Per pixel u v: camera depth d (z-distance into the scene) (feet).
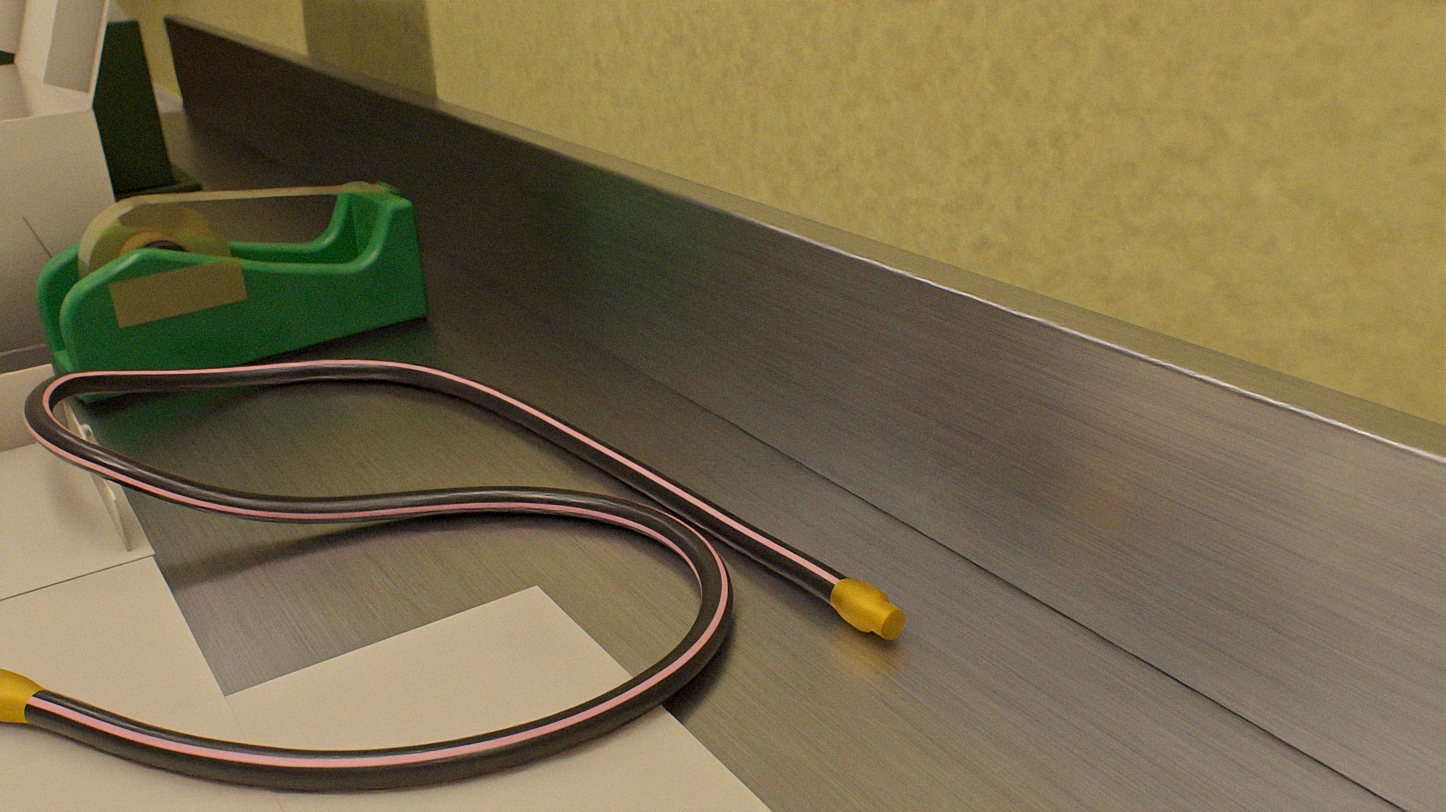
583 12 1.680
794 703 1.020
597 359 1.737
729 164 1.481
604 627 1.134
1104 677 1.032
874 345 1.240
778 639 1.104
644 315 1.630
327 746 0.990
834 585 1.121
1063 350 1.030
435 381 1.639
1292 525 0.890
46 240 1.849
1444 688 0.824
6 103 2.334
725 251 1.425
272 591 1.217
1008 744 0.962
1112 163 1.014
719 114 1.471
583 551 1.259
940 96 1.158
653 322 1.614
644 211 1.558
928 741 0.970
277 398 1.662
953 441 1.177
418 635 1.126
